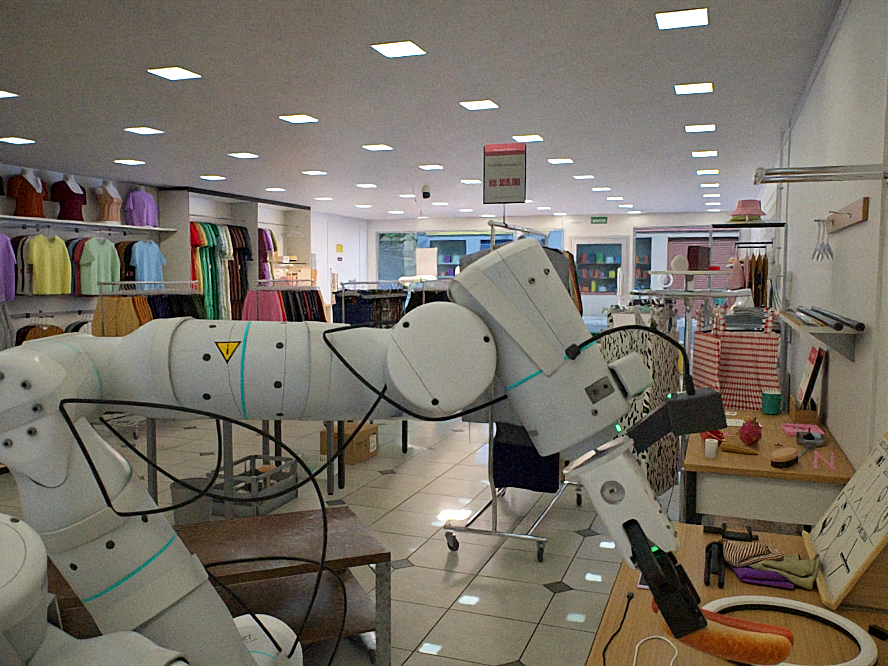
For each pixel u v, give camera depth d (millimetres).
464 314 688
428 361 675
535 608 3336
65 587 2469
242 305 10671
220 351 756
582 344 680
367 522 4480
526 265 697
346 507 3321
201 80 4269
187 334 763
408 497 4982
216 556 2743
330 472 5014
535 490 4456
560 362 684
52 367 690
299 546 2846
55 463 688
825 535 1780
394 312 7701
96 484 713
